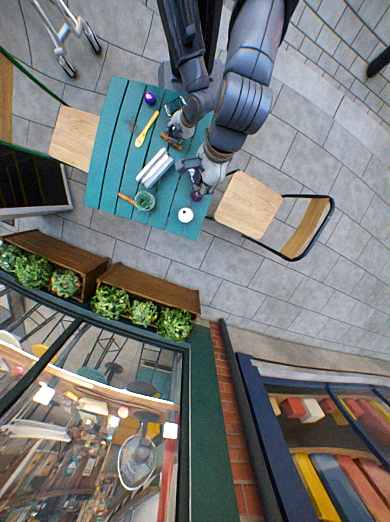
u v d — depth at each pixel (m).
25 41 0.891
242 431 0.819
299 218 1.429
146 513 1.026
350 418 1.173
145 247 1.507
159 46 0.919
